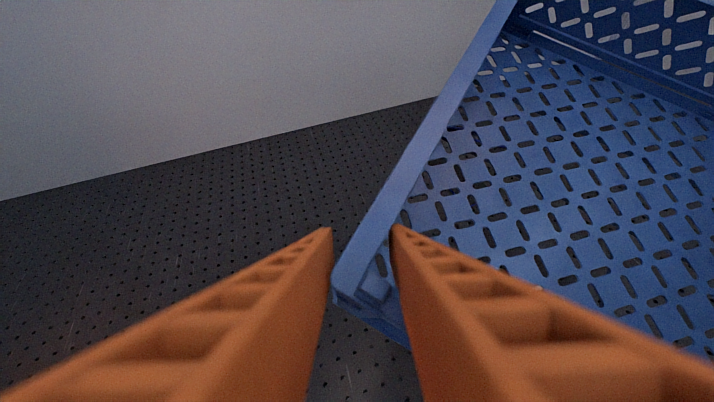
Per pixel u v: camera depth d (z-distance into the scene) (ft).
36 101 1.954
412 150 0.311
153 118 2.252
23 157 2.172
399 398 1.236
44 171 2.287
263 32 2.065
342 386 1.283
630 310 1.398
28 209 2.250
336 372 1.322
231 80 2.227
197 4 1.848
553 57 0.957
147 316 1.578
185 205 2.138
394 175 0.297
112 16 1.768
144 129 2.289
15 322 1.618
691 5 0.732
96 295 1.691
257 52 2.144
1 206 2.301
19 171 2.232
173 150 2.482
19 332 1.576
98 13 1.740
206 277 1.713
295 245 0.233
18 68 1.808
